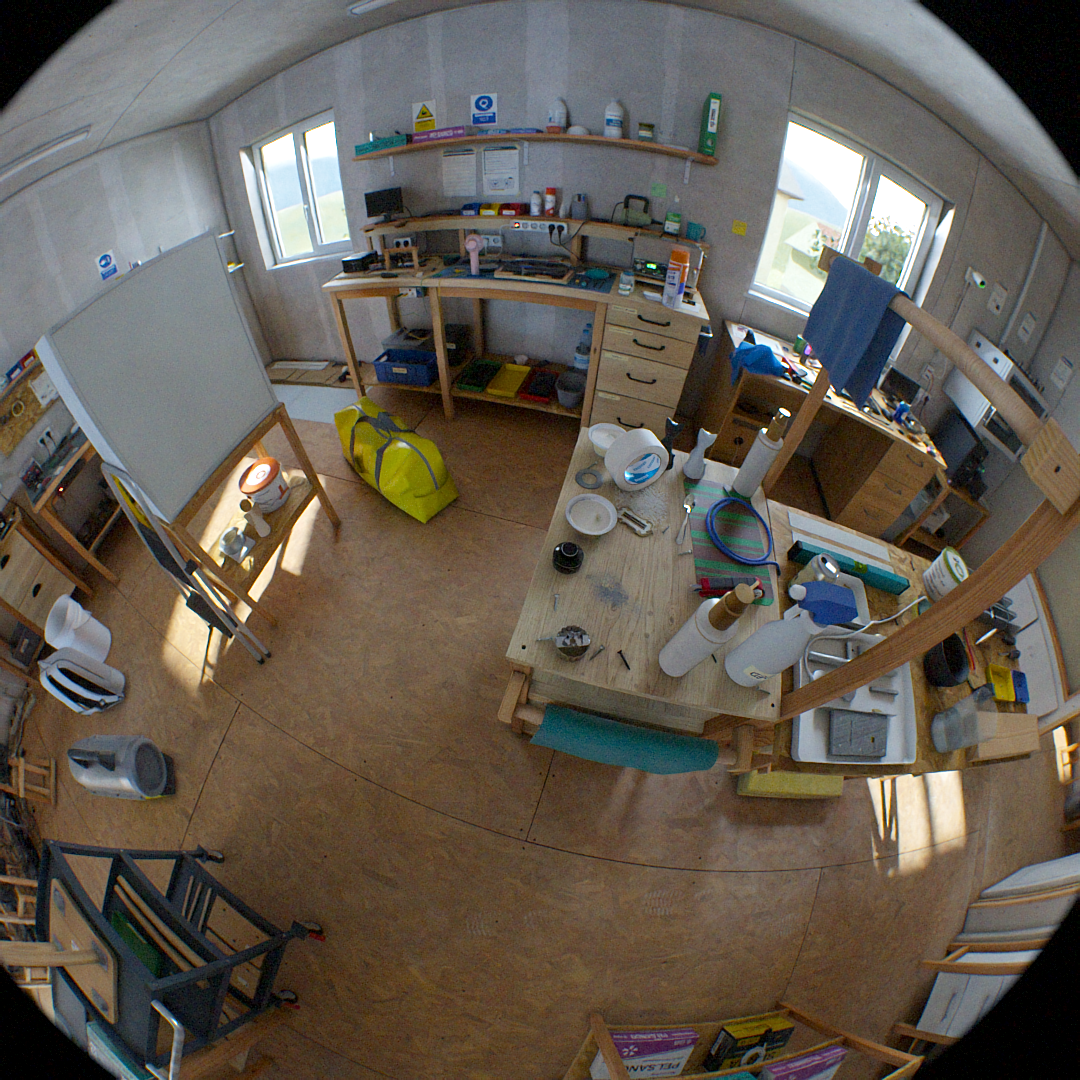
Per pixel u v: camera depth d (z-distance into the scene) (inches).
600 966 26.58
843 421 66.19
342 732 46.43
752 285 61.59
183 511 34.40
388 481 64.86
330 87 37.53
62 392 17.94
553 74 34.56
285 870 32.64
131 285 18.28
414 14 21.91
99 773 24.54
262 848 33.98
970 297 28.10
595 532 23.52
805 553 25.52
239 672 50.25
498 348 93.20
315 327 101.09
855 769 16.07
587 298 54.16
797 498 74.63
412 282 59.58
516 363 89.51
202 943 12.51
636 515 26.26
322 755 44.24
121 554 63.55
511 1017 21.51
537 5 20.25
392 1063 13.67
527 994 24.14
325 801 40.05
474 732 47.55
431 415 89.59
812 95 19.24
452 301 85.12
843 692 12.98
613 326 57.81
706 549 24.60
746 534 25.41
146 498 29.82
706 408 77.20
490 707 49.74
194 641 52.57
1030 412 2.84
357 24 20.98
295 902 29.81
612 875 35.12
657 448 24.67
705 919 29.17
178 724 42.94
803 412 22.46
